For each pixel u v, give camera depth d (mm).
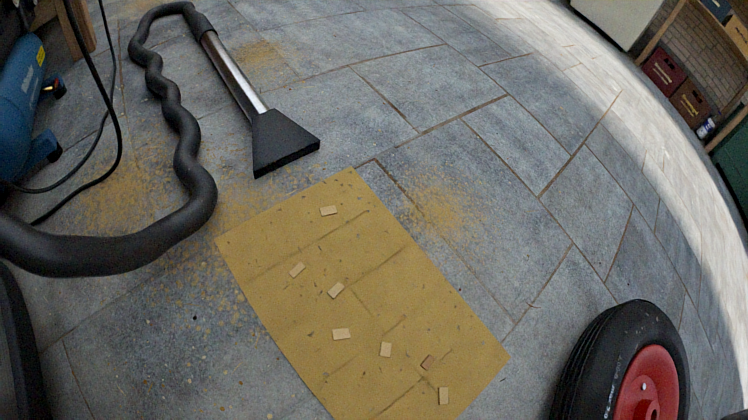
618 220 497
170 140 362
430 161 443
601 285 402
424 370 290
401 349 298
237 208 337
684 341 382
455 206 410
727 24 685
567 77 785
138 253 195
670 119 1122
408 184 412
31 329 142
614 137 680
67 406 150
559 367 318
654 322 290
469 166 458
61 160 293
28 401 86
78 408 157
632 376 253
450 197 417
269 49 507
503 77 644
